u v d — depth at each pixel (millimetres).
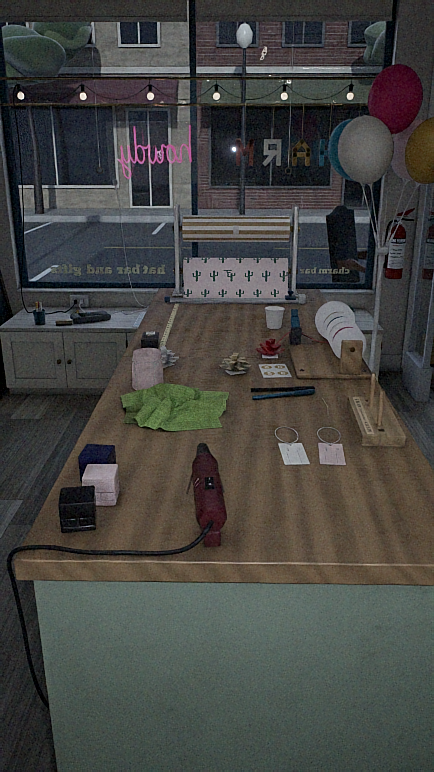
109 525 926
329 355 1660
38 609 890
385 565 841
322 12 3661
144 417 1267
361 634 895
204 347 1768
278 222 2317
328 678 924
